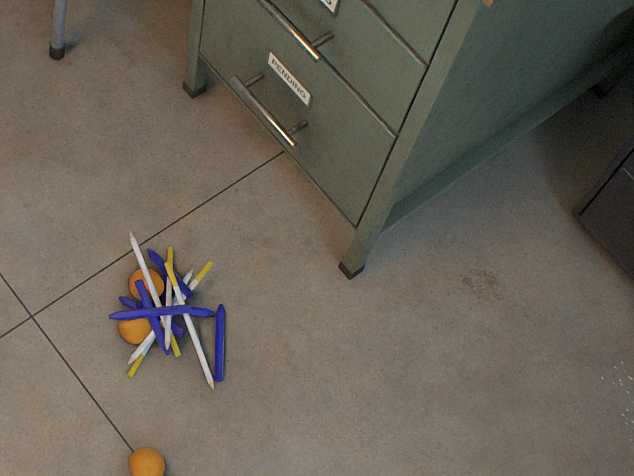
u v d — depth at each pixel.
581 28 1.455
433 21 1.120
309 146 1.530
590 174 1.766
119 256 1.670
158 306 1.590
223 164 1.737
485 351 1.642
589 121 1.805
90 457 1.555
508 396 1.617
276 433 1.580
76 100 1.768
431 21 1.123
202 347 1.623
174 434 1.573
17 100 1.763
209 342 1.627
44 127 1.747
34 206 1.695
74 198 1.703
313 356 1.626
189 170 1.730
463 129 1.482
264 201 1.716
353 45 1.280
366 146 1.395
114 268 1.663
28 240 1.673
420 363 1.630
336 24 1.284
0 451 1.552
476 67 1.284
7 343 1.611
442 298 1.671
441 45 1.134
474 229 1.717
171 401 1.591
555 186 1.754
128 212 1.698
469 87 1.334
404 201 1.581
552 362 1.641
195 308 1.620
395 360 1.630
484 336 1.651
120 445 1.563
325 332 1.641
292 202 1.718
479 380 1.624
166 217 1.698
